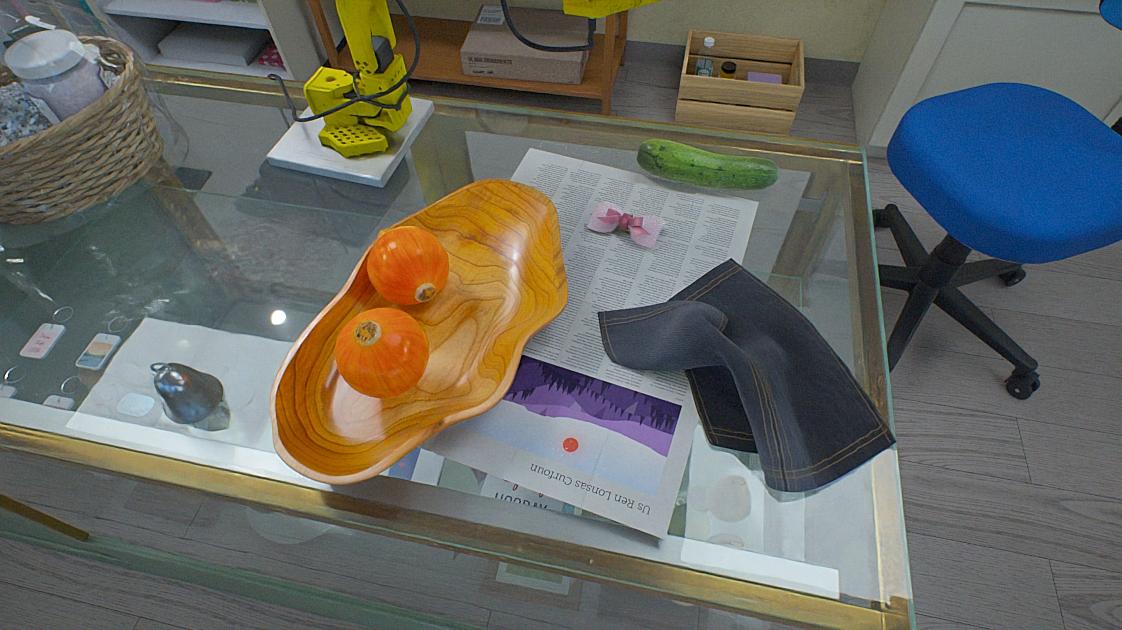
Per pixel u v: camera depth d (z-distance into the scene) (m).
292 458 0.514
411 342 0.528
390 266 0.588
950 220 1.303
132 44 2.379
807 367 0.601
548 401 0.595
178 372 0.566
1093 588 1.376
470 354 0.613
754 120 2.269
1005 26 1.733
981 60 1.821
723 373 0.603
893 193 2.100
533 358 0.623
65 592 1.422
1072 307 1.813
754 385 0.533
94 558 1.394
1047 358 1.716
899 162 1.399
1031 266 1.904
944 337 1.763
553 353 0.626
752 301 0.650
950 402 1.646
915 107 1.424
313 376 0.589
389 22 0.701
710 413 0.580
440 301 0.652
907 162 1.373
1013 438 1.583
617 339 0.626
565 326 0.644
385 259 0.589
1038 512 1.474
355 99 0.731
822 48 2.356
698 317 0.561
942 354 1.731
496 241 0.692
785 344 0.619
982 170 1.279
